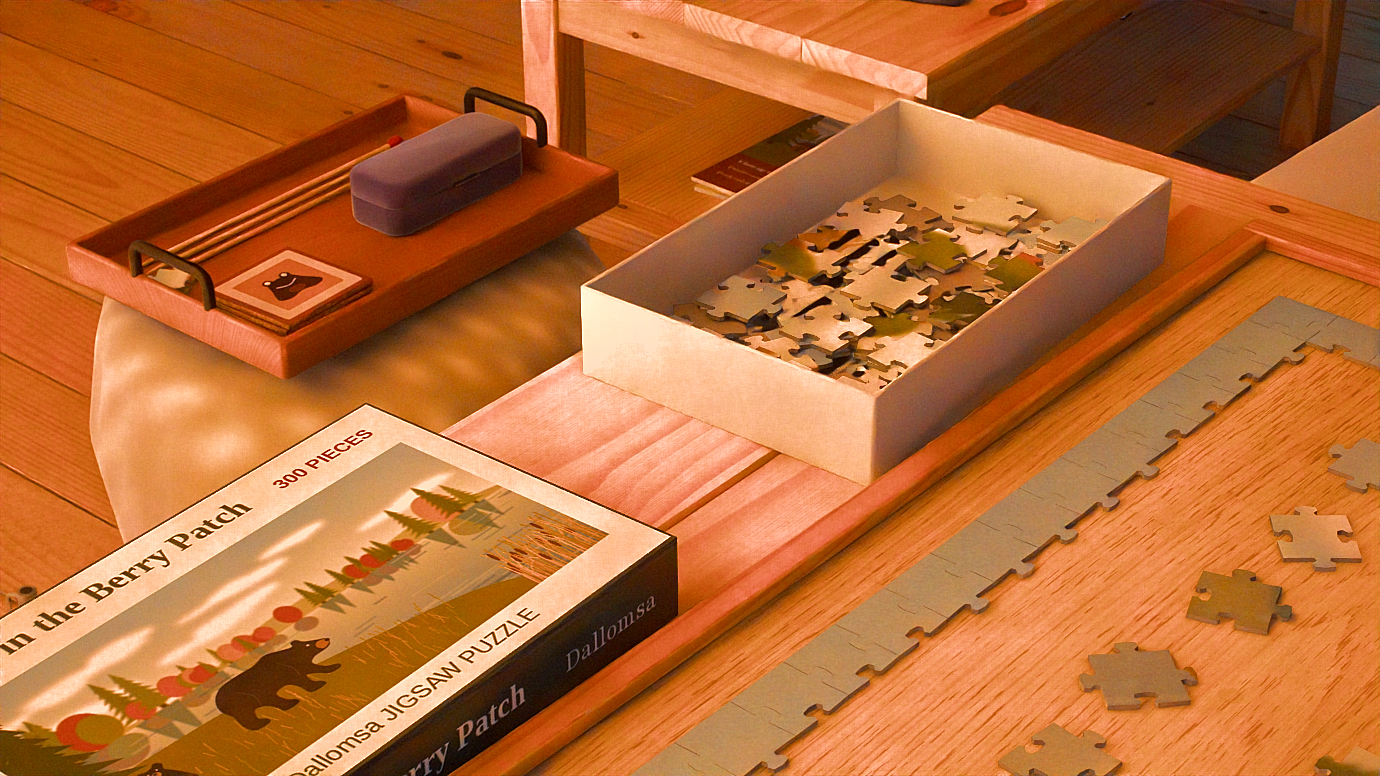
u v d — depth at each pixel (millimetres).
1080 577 1004
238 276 2032
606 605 949
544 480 1011
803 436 1086
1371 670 950
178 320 2003
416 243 2124
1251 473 1070
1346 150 1779
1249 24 2990
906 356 1136
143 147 3059
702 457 1097
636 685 935
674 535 1044
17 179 2985
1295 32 2968
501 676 907
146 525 2088
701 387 1113
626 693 932
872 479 1072
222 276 2074
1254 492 1057
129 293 2034
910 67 2187
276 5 3453
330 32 3369
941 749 911
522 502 997
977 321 1105
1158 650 962
